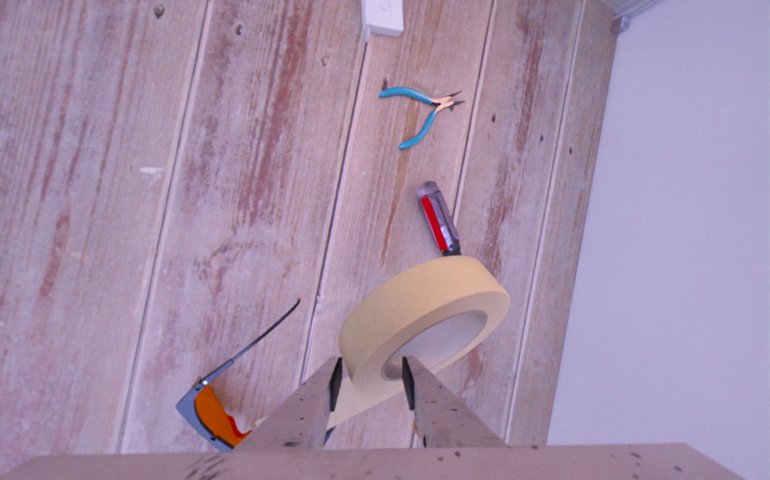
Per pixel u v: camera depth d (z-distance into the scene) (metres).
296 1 0.342
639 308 0.425
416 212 0.408
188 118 0.312
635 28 0.500
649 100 0.461
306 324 0.364
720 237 0.361
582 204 0.518
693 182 0.394
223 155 0.324
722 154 0.372
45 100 0.273
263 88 0.335
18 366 0.275
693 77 0.414
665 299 0.399
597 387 0.457
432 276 0.123
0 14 0.260
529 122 0.468
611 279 0.466
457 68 0.419
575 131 0.504
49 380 0.283
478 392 0.461
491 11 0.434
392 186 0.394
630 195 0.462
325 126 0.360
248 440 0.081
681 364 0.373
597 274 0.487
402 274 0.125
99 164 0.288
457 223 0.432
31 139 0.271
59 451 0.289
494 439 0.081
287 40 0.341
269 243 0.345
